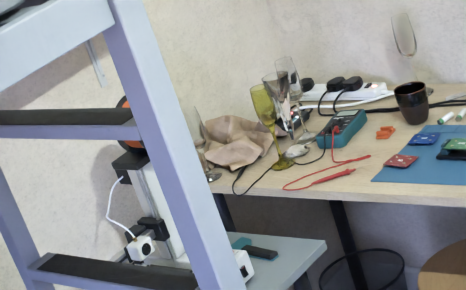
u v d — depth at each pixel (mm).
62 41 1128
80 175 2429
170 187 1280
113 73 2505
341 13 2799
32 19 1095
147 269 1484
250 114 2899
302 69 2990
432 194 2124
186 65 2700
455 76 2668
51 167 2362
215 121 2694
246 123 2701
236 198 2858
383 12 2710
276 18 2954
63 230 2391
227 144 2569
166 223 2293
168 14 2646
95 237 2467
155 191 2266
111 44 1214
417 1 2625
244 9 2874
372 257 3196
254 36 2908
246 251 2260
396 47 2741
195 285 1395
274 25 2972
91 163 2455
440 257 2475
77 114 1381
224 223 2654
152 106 1224
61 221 2386
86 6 1153
